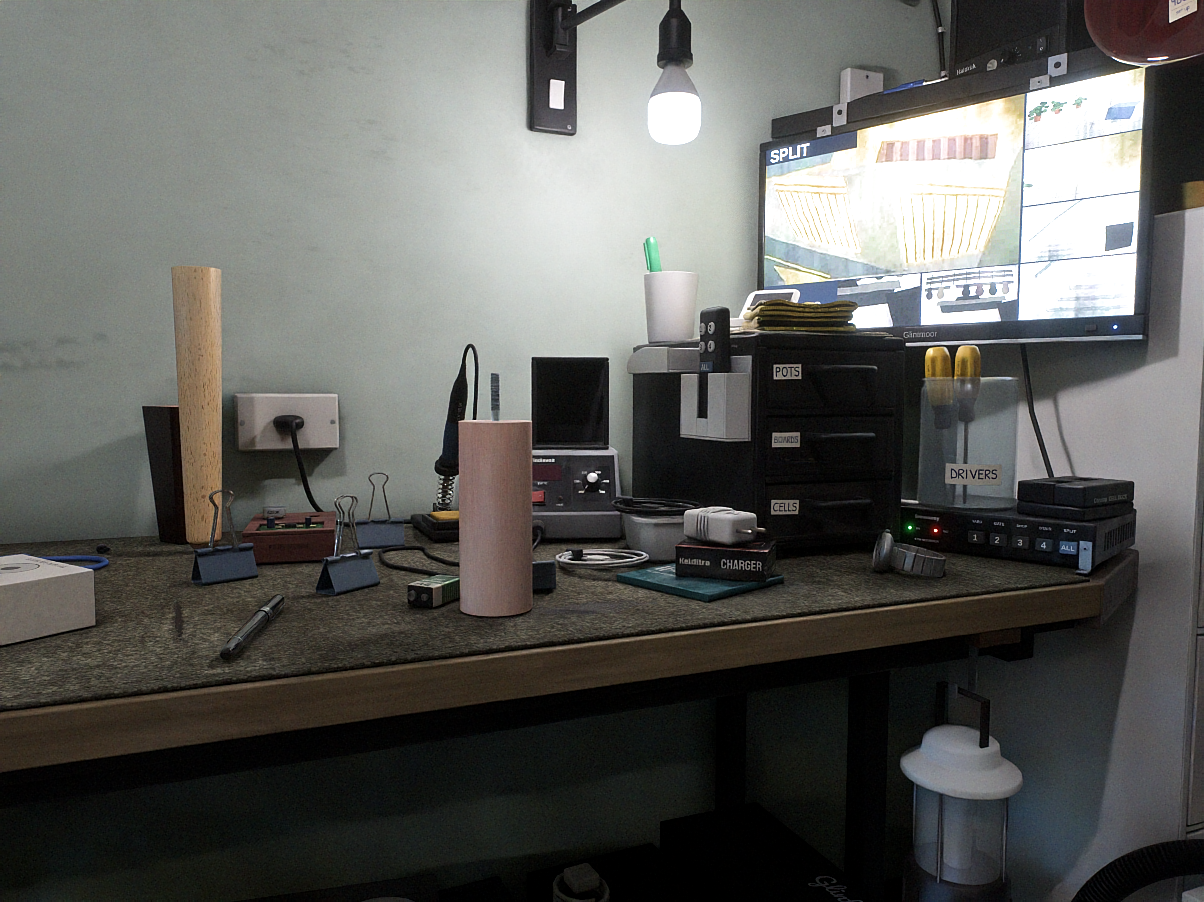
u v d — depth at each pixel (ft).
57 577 2.052
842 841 4.961
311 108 3.592
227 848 3.654
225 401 3.537
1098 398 3.540
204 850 3.619
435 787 3.993
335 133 3.635
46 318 3.274
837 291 4.111
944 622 2.482
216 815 3.628
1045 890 3.829
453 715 1.988
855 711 3.475
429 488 3.890
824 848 4.913
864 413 3.099
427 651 1.951
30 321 3.255
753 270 4.478
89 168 3.297
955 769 2.583
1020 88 3.502
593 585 2.610
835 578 2.722
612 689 2.144
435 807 3.999
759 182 4.377
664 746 4.457
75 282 3.303
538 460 3.389
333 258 3.665
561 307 4.080
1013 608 2.586
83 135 3.282
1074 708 3.675
